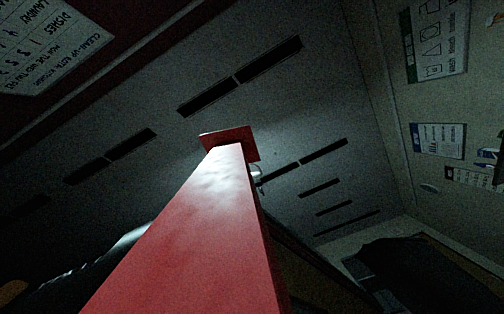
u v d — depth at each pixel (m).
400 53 1.536
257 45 1.752
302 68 1.929
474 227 2.407
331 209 3.540
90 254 3.392
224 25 1.628
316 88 2.076
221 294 0.057
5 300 1.509
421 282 1.143
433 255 1.332
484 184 1.792
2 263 3.217
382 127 2.451
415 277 1.181
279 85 2.003
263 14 1.617
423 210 3.203
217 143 0.518
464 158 1.768
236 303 0.054
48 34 0.949
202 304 0.055
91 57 1.270
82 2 0.897
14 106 1.321
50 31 0.940
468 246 2.864
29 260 3.267
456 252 2.933
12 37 0.871
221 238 0.086
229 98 2.017
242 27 1.654
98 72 1.449
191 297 0.059
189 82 1.868
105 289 0.069
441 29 1.197
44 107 1.516
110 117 1.974
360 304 1.002
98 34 1.113
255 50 1.774
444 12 1.126
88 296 0.491
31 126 1.648
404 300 1.252
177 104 1.982
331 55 1.889
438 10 1.142
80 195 2.549
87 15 0.972
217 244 0.082
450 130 1.668
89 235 3.074
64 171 2.292
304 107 2.195
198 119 2.114
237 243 0.080
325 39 1.796
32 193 2.427
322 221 3.742
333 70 1.982
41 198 2.501
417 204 3.222
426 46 1.337
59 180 2.361
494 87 1.198
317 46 1.823
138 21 1.192
